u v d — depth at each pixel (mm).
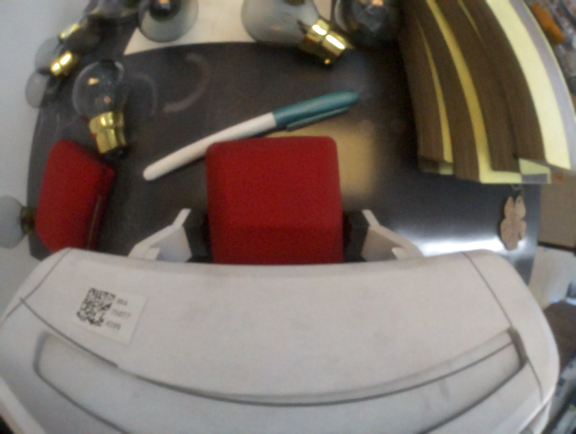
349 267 63
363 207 128
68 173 86
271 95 124
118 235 123
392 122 127
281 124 118
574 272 1278
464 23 63
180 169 123
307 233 91
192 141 123
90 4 107
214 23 119
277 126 118
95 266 52
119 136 106
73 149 95
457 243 132
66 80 113
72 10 89
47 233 85
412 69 118
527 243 138
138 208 123
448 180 130
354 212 108
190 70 121
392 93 127
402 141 128
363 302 51
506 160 67
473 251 68
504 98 59
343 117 126
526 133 51
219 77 122
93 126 92
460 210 132
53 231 85
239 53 122
